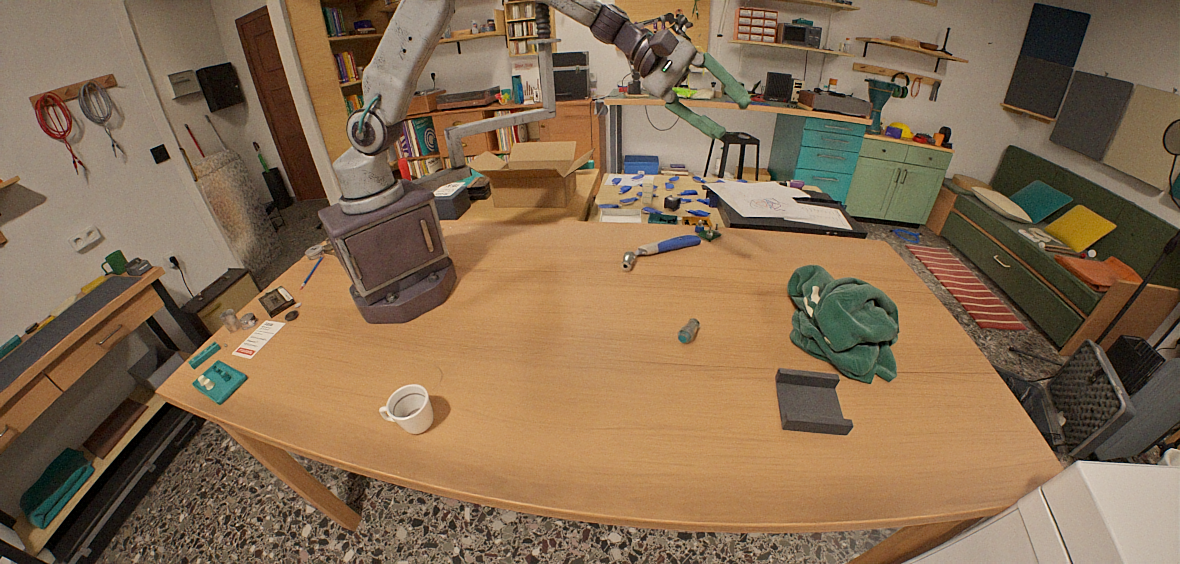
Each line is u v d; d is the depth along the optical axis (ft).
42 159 2.388
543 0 1.395
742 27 7.078
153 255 4.285
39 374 1.980
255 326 2.237
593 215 3.697
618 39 1.511
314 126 7.581
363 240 1.918
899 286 2.372
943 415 1.479
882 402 1.594
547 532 3.438
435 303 2.331
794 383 1.720
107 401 3.487
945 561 1.299
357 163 1.807
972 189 7.122
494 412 1.688
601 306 2.307
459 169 2.470
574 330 2.137
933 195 7.921
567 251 2.869
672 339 2.049
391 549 3.208
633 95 7.292
